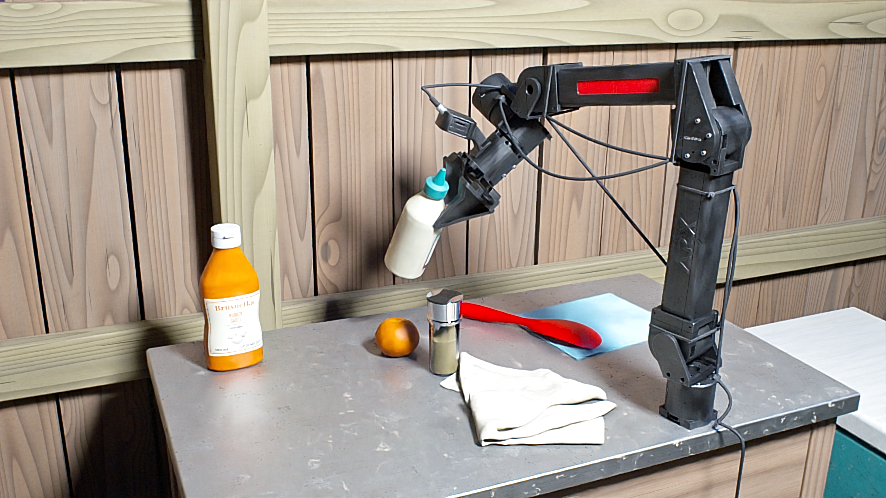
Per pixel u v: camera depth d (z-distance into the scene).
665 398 1.123
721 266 1.856
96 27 1.243
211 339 1.217
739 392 1.189
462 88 1.540
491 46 1.497
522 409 1.098
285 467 1.006
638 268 1.767
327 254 1.533
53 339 1.356
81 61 1.249
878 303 2.159
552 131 1.639
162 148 1.369
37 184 1.309
